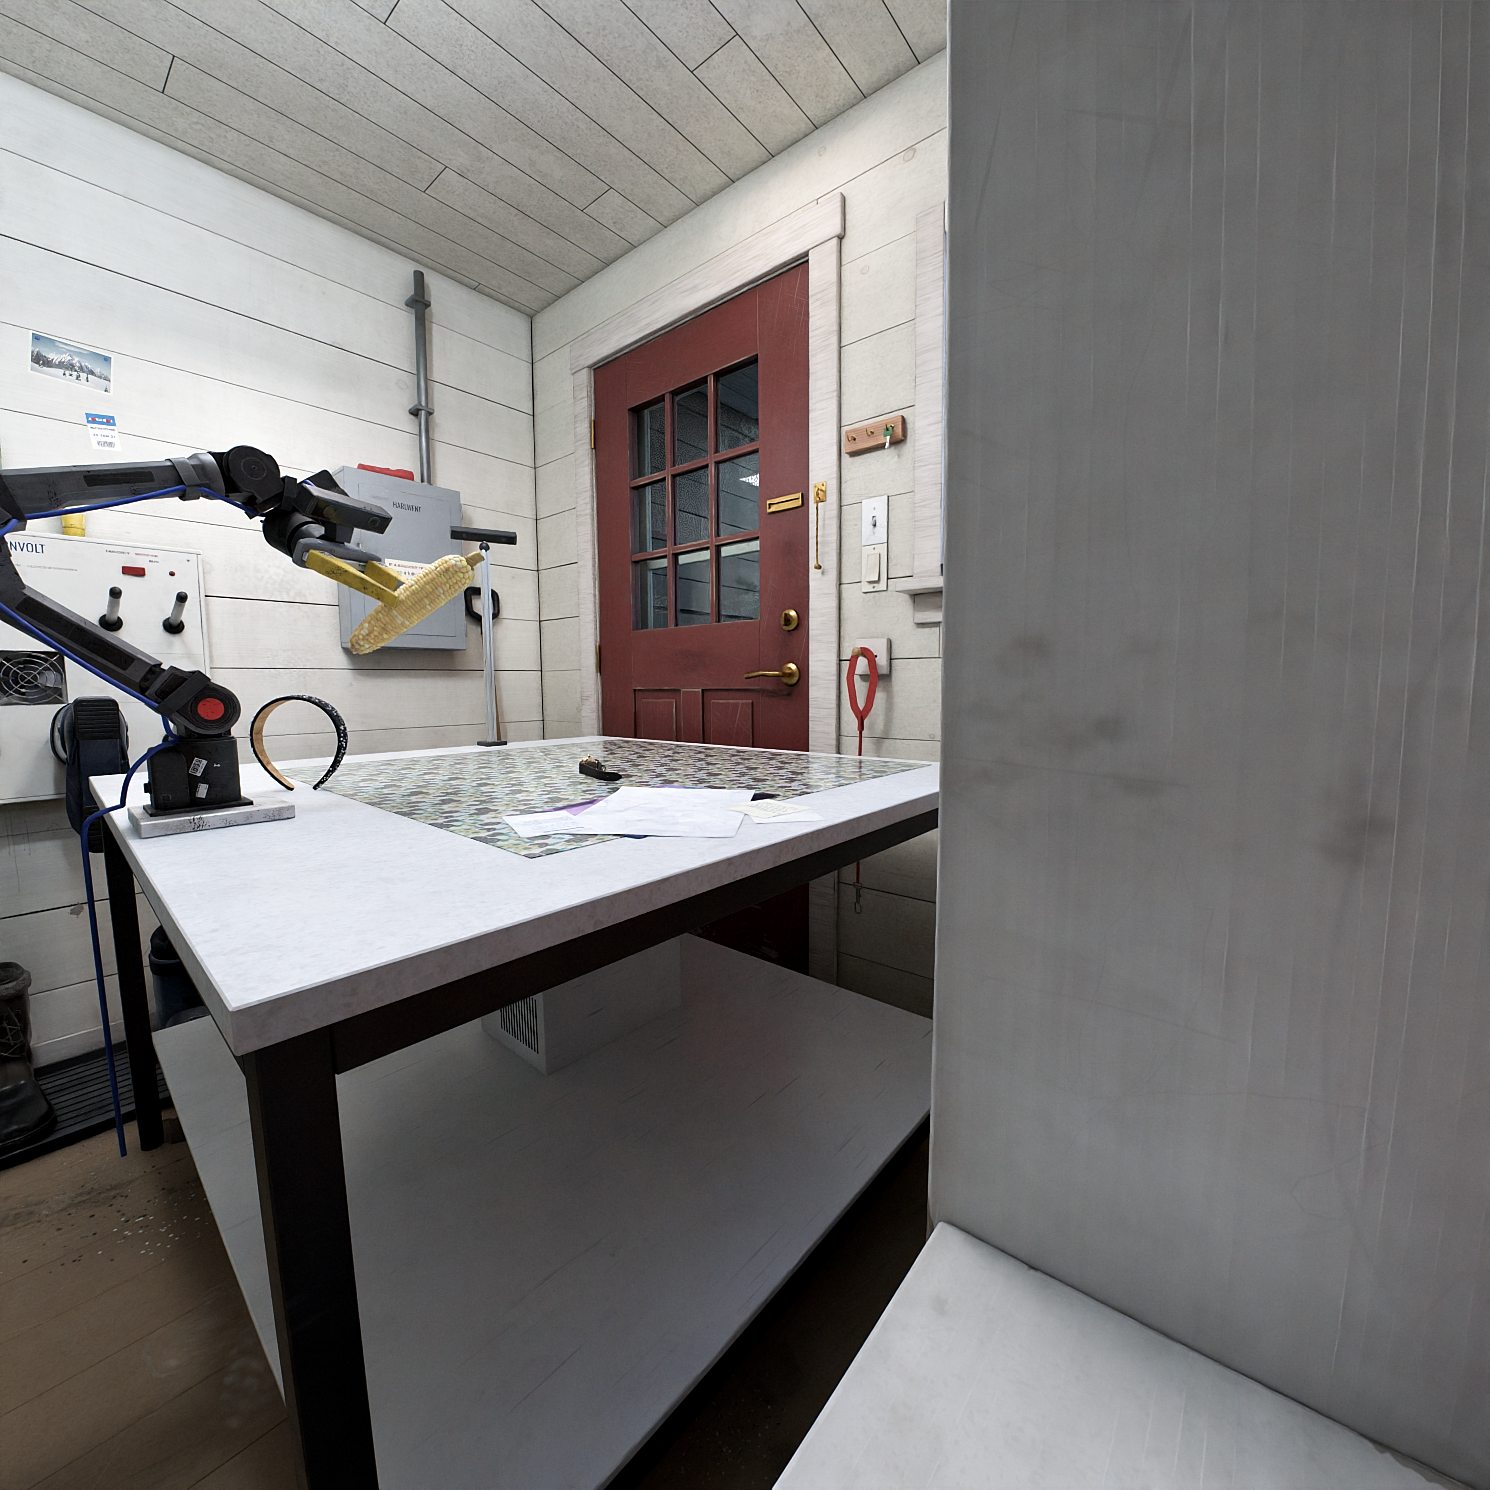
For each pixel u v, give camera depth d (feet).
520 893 1.643
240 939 1.339
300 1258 1.165
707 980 4.926
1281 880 0.344
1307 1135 0.344
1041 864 0.426
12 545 4.474
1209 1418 0.344
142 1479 2.297
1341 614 0.320
